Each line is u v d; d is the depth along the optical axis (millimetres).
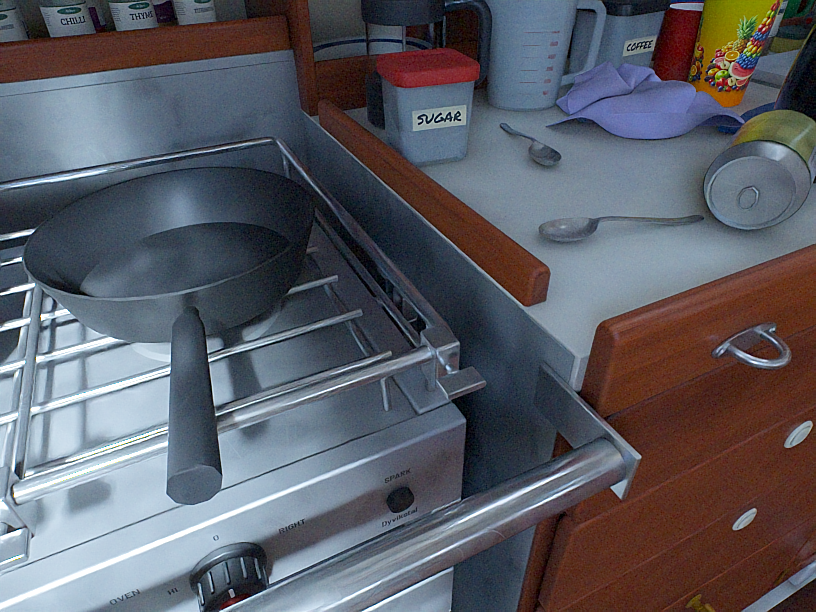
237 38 612
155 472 317
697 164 514
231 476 313
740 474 493
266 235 463
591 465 277
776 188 377
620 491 292
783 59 779
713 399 371
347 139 557
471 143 573
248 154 685
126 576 279
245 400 314
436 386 306
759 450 479
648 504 428
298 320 430
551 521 405
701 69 640
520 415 379
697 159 524
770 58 786
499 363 386
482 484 478
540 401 341
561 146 560
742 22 591
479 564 544
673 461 402
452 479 369
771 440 479
